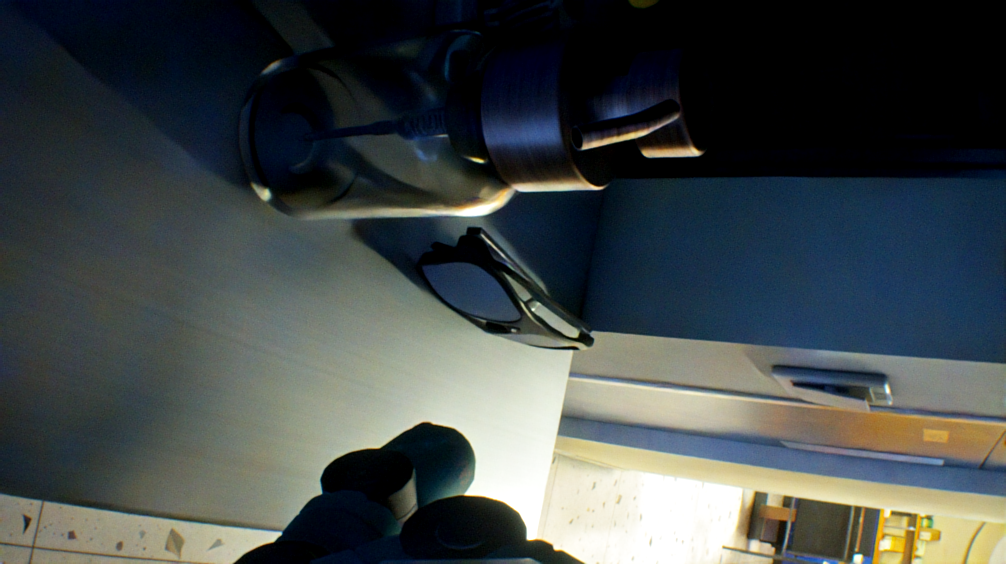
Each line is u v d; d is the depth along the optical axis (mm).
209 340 285
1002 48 2546
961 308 421
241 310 298
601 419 1601
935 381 476
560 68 217
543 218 499
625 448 1747
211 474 287
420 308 396
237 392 298
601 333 551
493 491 463
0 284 214
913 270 444
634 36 3053
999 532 5386
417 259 392
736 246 512
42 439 227
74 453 237
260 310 307
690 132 212
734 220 519
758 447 1484
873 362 462
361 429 361
